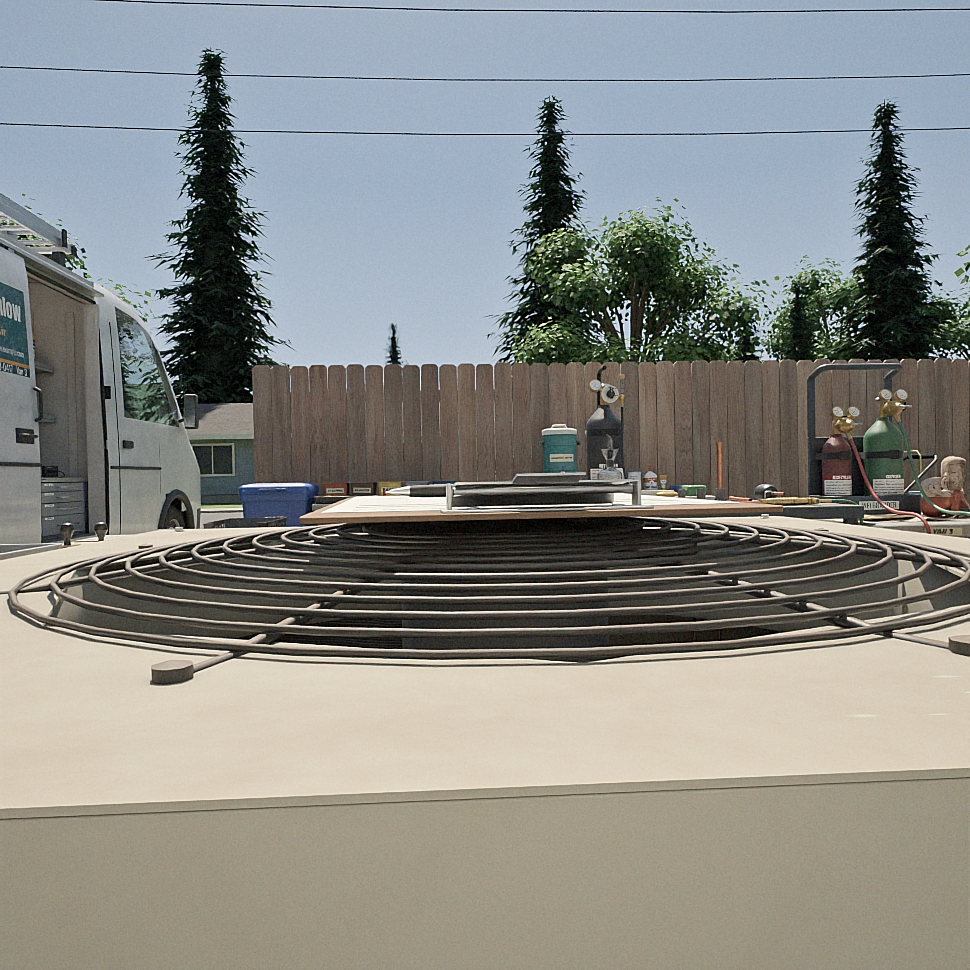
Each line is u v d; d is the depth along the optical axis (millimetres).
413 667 220
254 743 159
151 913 131
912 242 40300
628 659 225
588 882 135
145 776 142
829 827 138
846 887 138
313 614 267
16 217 4798
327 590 737
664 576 739
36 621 304
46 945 130
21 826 130
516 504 382
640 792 136
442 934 134
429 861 134
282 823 132
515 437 5767
